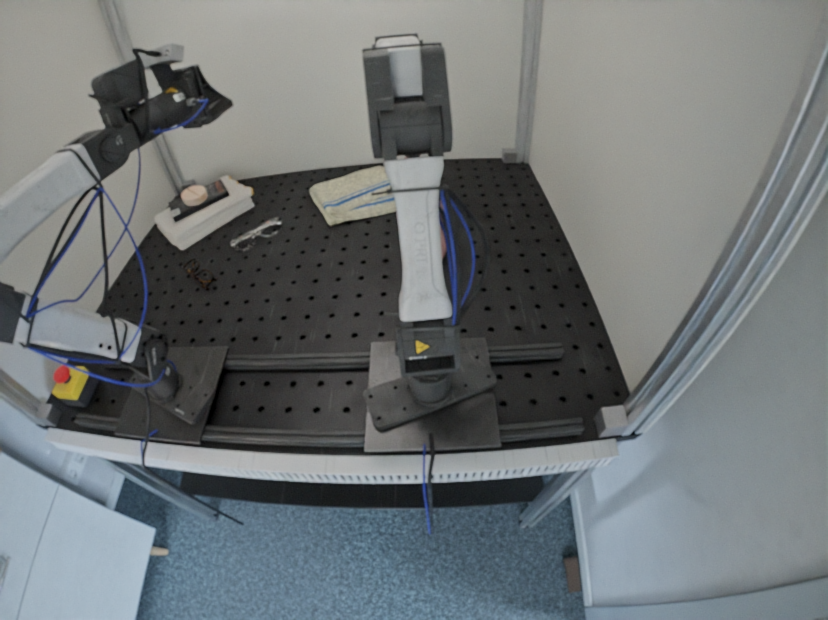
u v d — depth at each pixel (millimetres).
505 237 871
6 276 544
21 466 595
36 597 531
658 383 434
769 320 410
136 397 608
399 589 1056
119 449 567
